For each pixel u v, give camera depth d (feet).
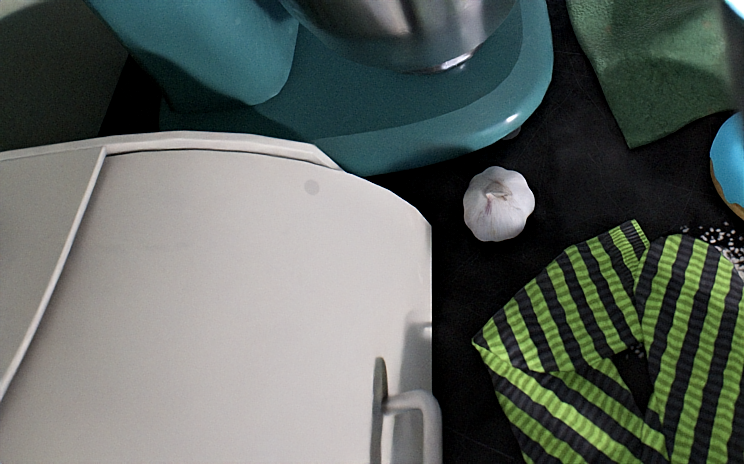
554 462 1.234
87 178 1.151
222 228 1.130
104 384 0.959
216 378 0.987
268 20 1.760
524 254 1.509
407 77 1.746
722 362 1.286
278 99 1.766
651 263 1.428
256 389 1.001
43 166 1.183
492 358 1.366
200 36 1.573
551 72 1.757
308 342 1.081
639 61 1.770
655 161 1.608
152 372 0.973
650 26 1.836
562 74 1.819
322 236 1.202
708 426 1.218
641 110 1.695
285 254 1.143
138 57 1.624
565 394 1.300
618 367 1.331
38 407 0.946
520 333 1.344
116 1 1.471
